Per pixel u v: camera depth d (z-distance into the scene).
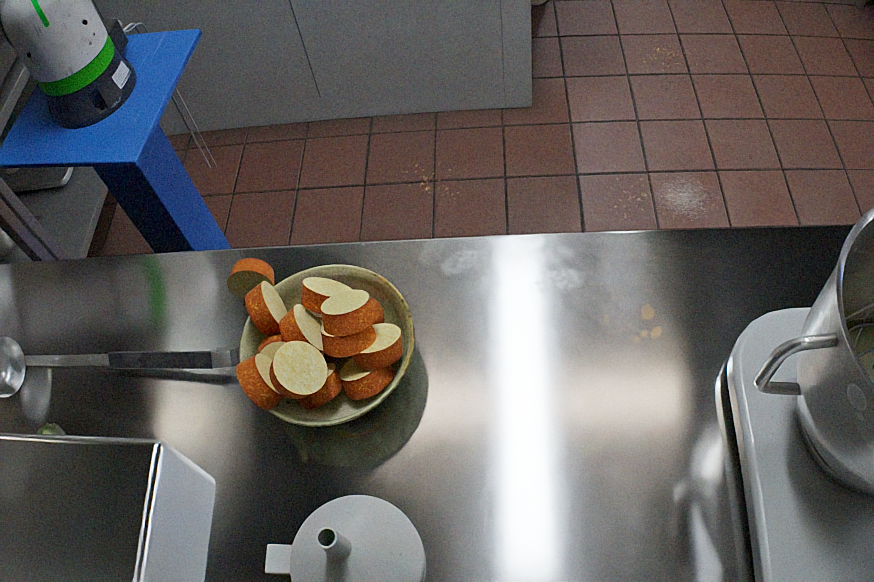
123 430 0.731
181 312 0.800
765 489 0.590
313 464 0.692
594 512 0.640
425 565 0.632
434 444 0.690
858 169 1.898
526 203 1.945
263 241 1.975
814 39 2.186
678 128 2.030
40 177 1.953
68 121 1.019
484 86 2.060
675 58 2.183
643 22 2.287
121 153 0.987
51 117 1.056
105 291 0.828
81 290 0.834
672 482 0.645
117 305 0.816
